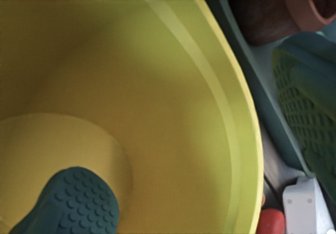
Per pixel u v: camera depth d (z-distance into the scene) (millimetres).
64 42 93
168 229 161
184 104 113
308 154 54
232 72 84
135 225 206
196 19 70
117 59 99
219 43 75
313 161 52
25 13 82
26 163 167
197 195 142
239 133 105
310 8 214
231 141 109
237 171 114
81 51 98
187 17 71
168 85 107
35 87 129
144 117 148
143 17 74
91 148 201
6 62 106
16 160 163
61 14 80
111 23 80
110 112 163
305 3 210
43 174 177
